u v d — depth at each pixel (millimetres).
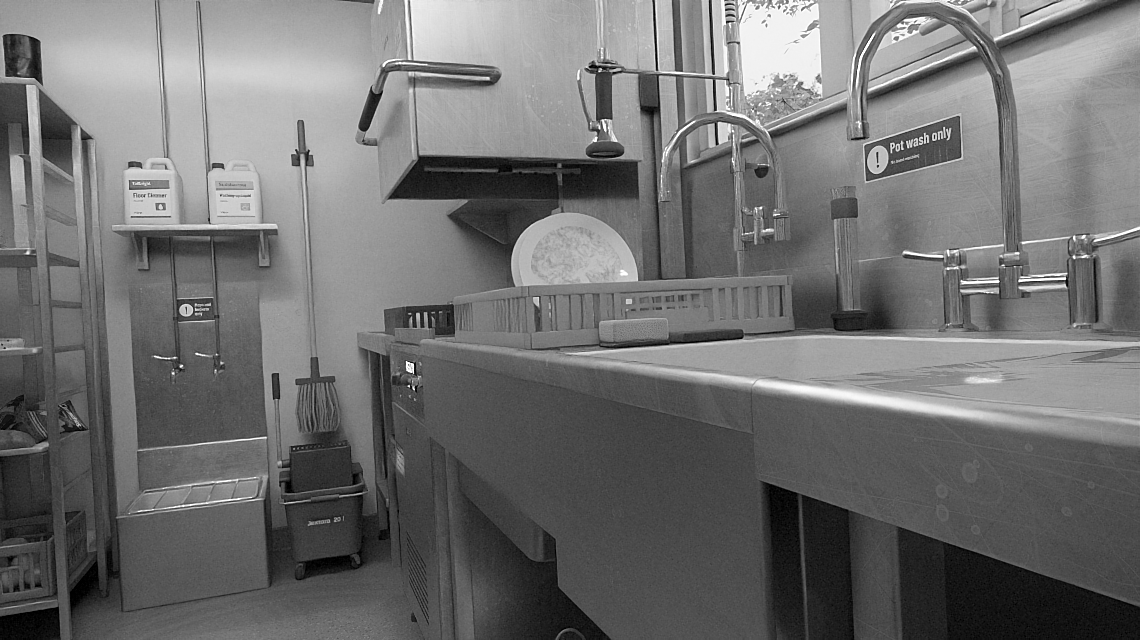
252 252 3052
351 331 3190
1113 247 876
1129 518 246
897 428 340
